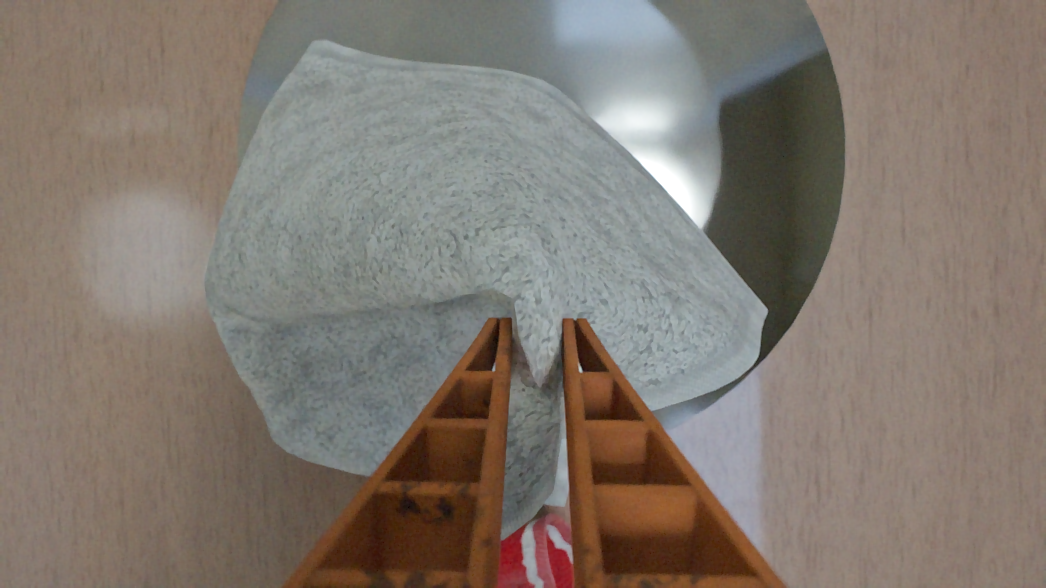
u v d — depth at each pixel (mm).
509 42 274
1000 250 288
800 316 292
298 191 197
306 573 68
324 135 217
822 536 295
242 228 221
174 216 299
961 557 293
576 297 128
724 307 183
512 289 120
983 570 293
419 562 83
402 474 87
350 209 169
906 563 294
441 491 80
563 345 122
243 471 302
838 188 283
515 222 130
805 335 292
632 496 79
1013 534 292
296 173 205
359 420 279
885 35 287
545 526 284
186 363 301
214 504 303
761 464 295
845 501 294
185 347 301
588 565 69
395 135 186
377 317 273
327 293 191
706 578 67
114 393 303
